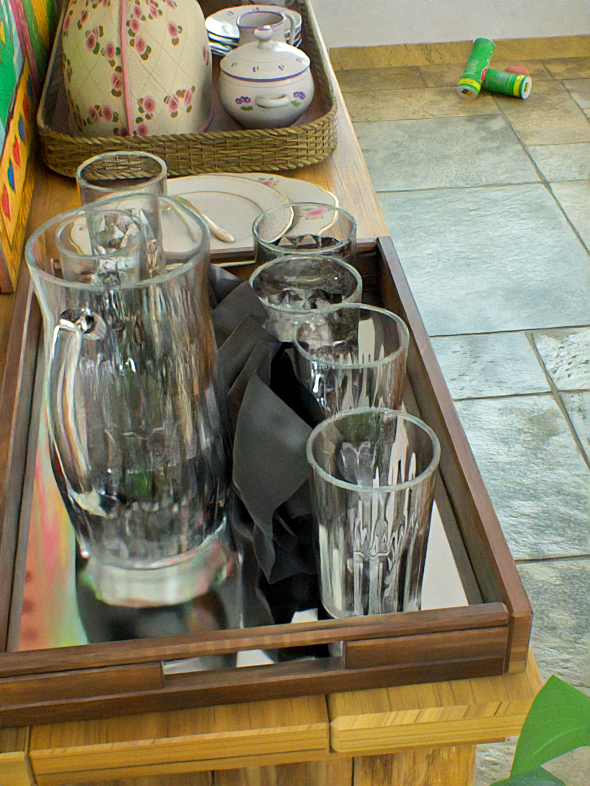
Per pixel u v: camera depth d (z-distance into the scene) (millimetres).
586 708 565
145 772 666
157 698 660
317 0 3753
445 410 807
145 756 658
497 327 2615
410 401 882
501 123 3509
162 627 704
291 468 702
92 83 1183
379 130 3484
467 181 3202
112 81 1172
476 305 2690
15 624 708
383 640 656
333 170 1229
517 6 3829
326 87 1290
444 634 658
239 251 991
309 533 754
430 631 655
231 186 1152
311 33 1439
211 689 661
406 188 3174
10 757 647
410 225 3006
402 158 3326
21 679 639
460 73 3836
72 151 1236
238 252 991
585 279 2774
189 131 1240
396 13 3802
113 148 1174
